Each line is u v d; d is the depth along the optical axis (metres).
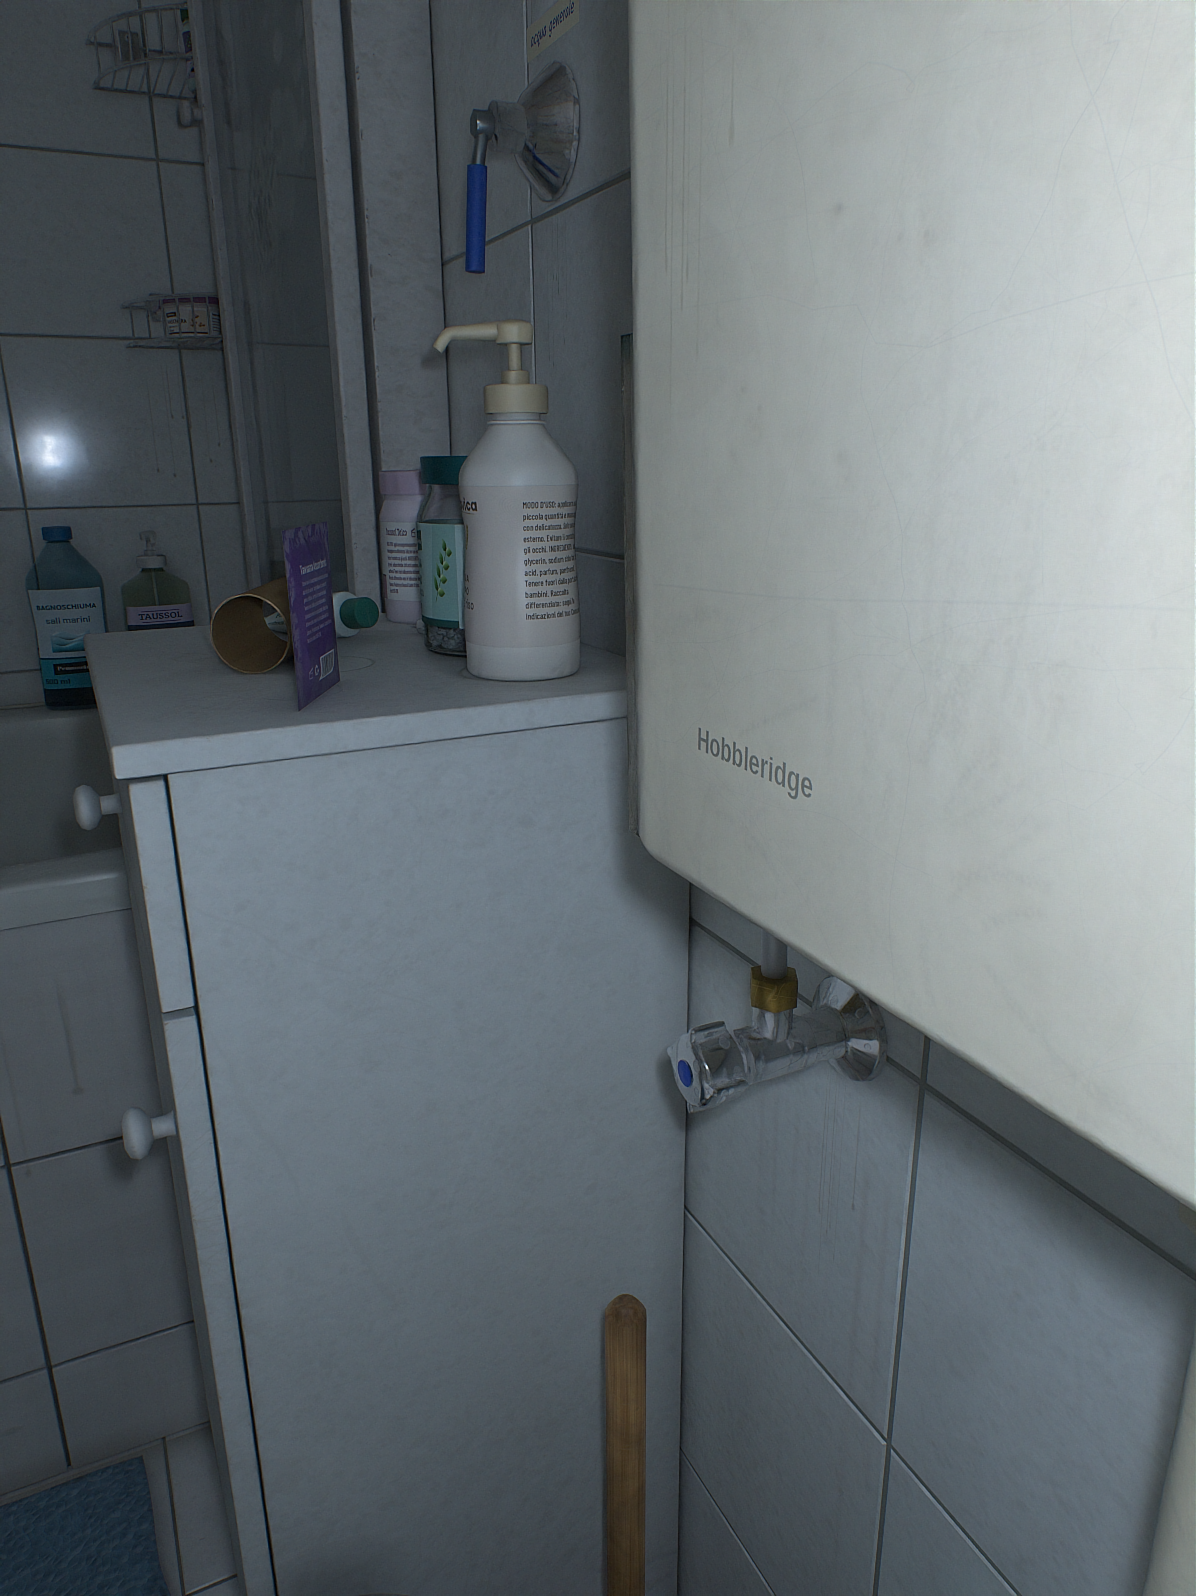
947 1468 0.494
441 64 0.799
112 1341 0.964
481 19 0.725
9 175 1.266
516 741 0.556
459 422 0.871
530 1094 0.620
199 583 1.475
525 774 0.564
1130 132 0.167
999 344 0.196
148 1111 0.921
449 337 0.557
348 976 0.551
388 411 0.865
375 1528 0.658
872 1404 0.541
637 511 0.328
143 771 0.477
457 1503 0.681
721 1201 0.656
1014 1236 0.434
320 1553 0.644
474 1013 0.589
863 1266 0.531
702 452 0.289
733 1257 0.652
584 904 0.601
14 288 1.297
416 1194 0.605
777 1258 0.605
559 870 0.588
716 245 0.269
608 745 0.580
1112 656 0.185
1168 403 0.169
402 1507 0.662
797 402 0.250
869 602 0.238
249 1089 0.544
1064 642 0.193
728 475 0.280
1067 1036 0.206
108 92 1.285
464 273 0.816
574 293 0.660
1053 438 0.189
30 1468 0.963
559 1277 0.667
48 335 1.326
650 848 0.353
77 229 1.309
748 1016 0.596
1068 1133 0.401
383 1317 0.618
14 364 1.318
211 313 1.327
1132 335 0.172
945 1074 0.457
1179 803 0.177
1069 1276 0.411
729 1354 0.675
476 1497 0.687
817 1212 0.561
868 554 0.236
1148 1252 0.376
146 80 1.299
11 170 1.266
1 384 1.318
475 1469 0.680
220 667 0.641
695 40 0.264
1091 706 0.190
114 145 1.302
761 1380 0.642
